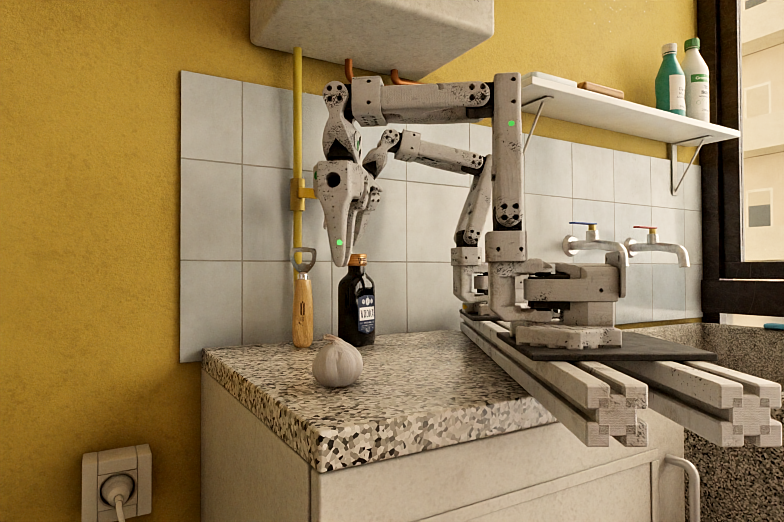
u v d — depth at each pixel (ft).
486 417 1.419
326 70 2.852
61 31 2.218
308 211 2.756
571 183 3.822
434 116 1.668
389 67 2.909
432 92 1.555
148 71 2.391
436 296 3.176
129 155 2.344
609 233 4.037
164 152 2.420
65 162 2.218
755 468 1.941
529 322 1.553
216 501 2.147
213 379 2.222
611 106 3.464
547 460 1.565
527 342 1.466
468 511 1.396
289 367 1.957
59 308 2.197
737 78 4.525
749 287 4.343
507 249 1.514
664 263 4.406
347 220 1.706
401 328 3.042
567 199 3.797
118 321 2.310
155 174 2.399
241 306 2.565
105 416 2.278
